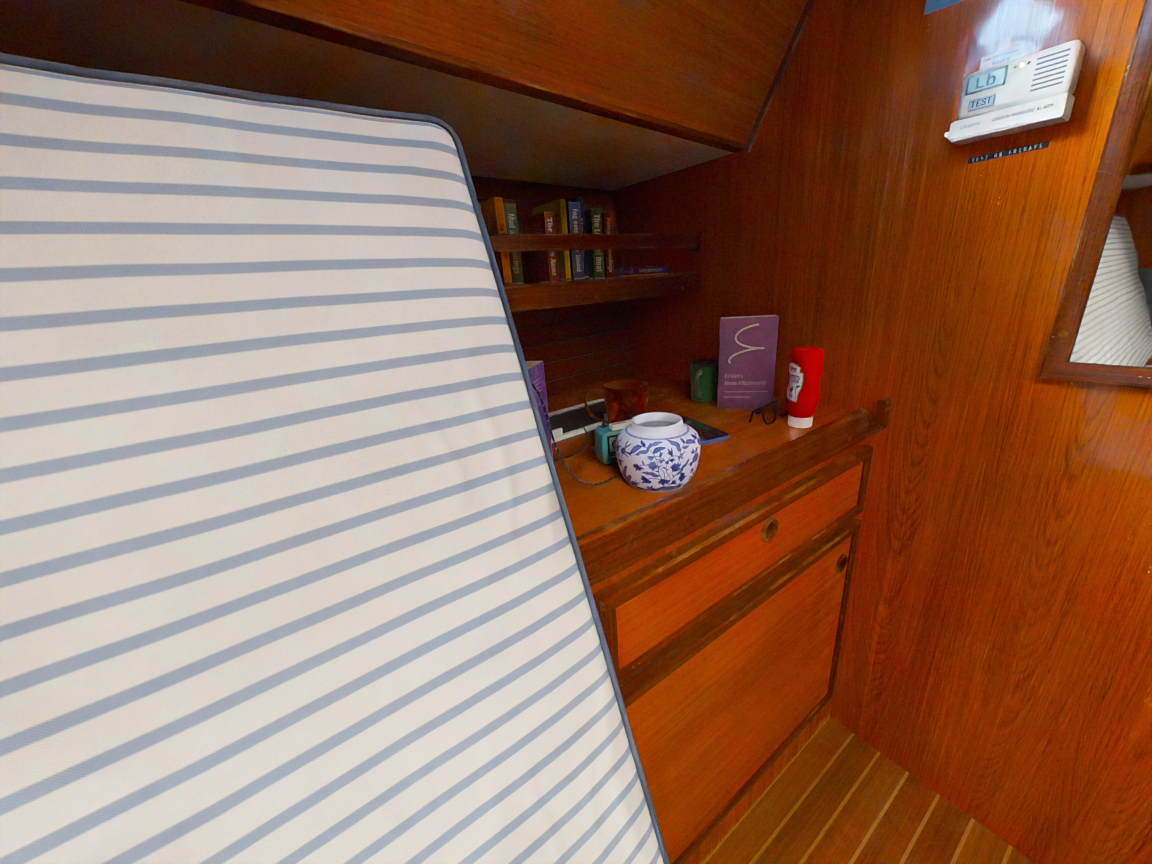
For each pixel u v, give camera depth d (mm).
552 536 329
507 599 300
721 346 986
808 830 964
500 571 300
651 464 626
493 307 327
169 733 204
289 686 230
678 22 688
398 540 267
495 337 323
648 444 627
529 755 293
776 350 1063
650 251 1307
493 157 930
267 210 253
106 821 191
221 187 243
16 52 449
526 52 576
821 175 890
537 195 1189
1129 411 643
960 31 684
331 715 238
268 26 435
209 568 220
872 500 969
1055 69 591
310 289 259
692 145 943
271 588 232
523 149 889
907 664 996
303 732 230
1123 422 650
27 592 188
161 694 205
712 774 817
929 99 732
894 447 906
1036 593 780
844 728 1170
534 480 326
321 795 231
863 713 1118
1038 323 695
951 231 751
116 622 201
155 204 226
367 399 268
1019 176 672
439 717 267
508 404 321
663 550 591
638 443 633
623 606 548
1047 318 686
